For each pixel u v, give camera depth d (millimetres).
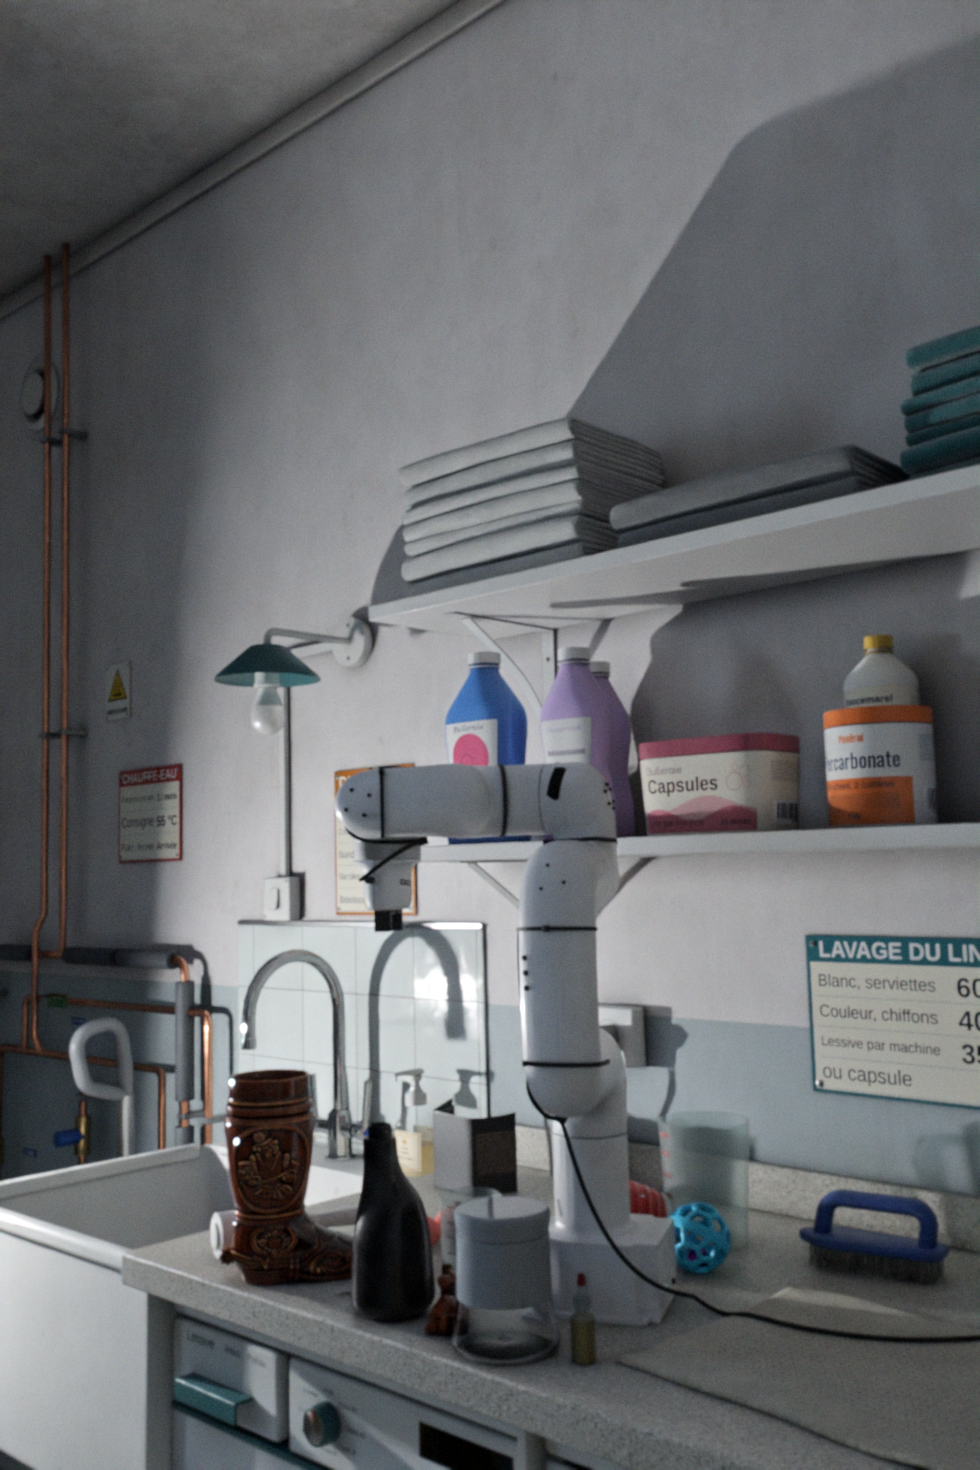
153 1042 2802
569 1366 1234
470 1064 2157
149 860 2844
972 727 1618
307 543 2537
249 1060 2562
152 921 2831
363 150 2484
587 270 2086
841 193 1784
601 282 2065
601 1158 1391
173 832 2787
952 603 1644
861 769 1454
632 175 2034
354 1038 2356
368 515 2418
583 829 1432
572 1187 1394
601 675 1930
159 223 2961
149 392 2954
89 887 3015
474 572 1878
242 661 2208
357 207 2487
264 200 2692
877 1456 1040
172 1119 2737
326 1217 1663
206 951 2690
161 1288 1584
